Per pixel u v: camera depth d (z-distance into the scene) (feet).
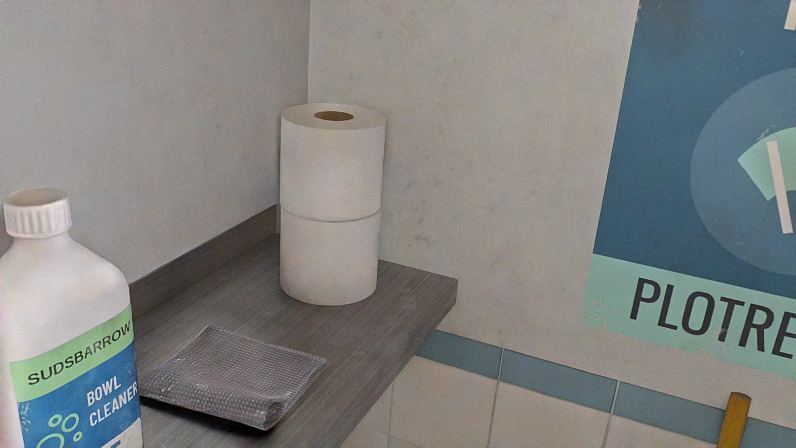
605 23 2.565
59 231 1.283
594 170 2.756
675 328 2.823
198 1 2.365
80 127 2.024
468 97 2.863
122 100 2.150
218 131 2.621
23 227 1.249
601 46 2.597
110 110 2.115
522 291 3.048
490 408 3.309
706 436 2.926
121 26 2.082
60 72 1.918
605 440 3.140
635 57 2.556
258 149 2.889
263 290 2.644
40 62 1.853
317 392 2.097
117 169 2.194
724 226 2.622
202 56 2.446
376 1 2.885
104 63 2.054
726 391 2.829
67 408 1.352
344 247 2.498
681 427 2.958
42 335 1.265
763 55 2.389
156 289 2.468
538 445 3.270
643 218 2.733
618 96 2.630
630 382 2.984
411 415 3.509
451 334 3.264
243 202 2.872
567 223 2.869
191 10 2.344
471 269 3.112
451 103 2.900
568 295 2.969
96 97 2.054
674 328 2.825
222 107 2.611
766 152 2.483
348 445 3.744
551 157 2.807
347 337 2.387
